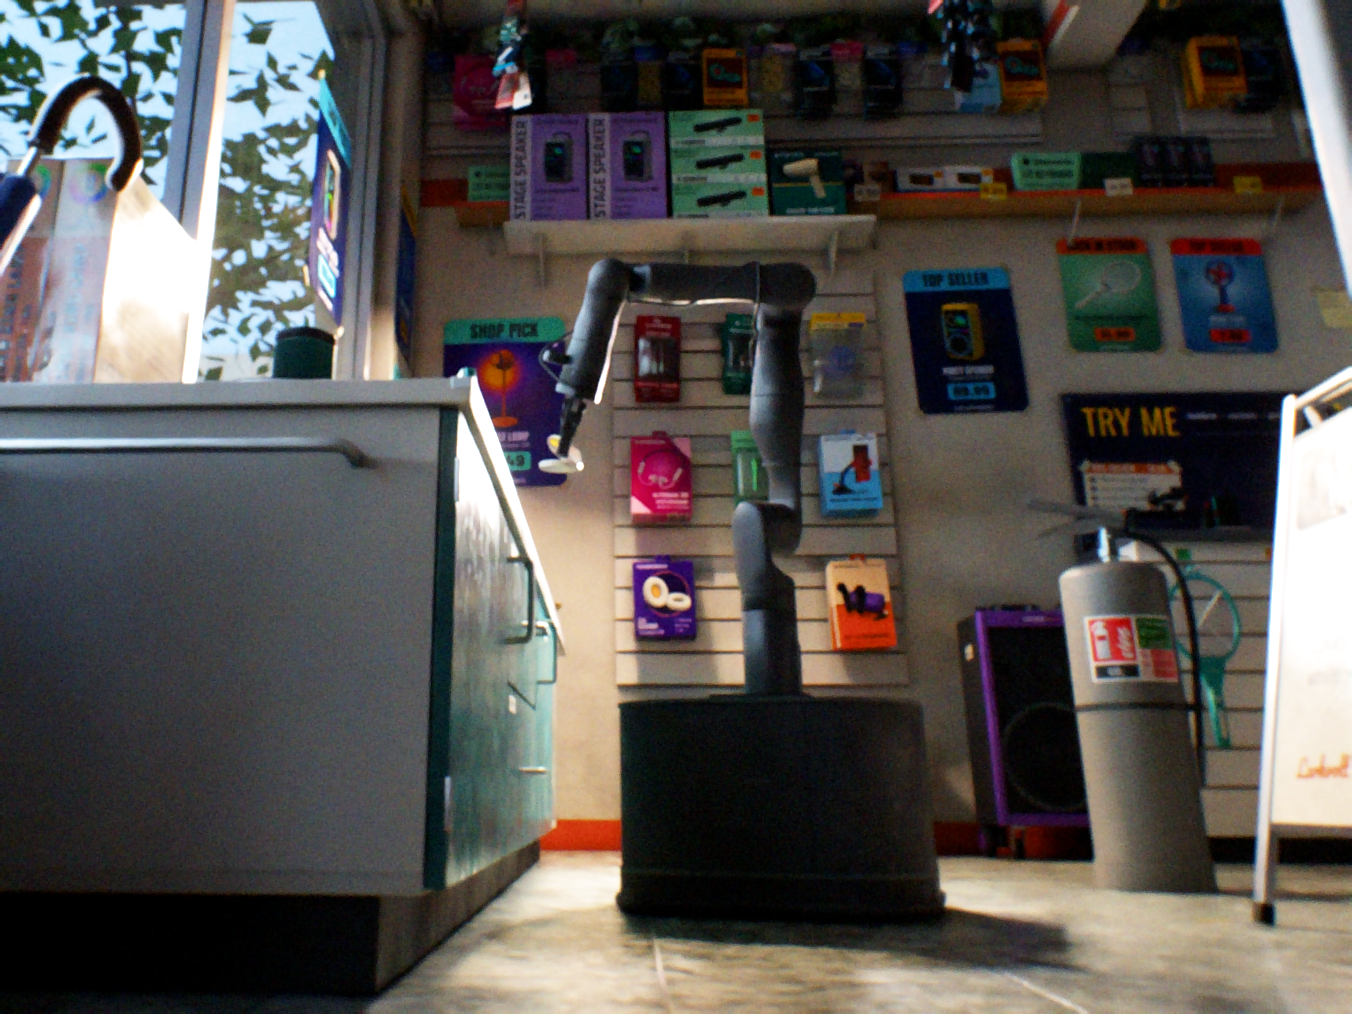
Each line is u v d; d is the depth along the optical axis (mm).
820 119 4523
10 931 1117
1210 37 4433
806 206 4229
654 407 4237
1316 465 1854
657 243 4356
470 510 1317
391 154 4166
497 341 4353
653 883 1812
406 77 4300
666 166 4375
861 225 4208
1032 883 2528
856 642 3786
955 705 3863
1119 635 2475
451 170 4594
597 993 1100
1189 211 4351
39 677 1173
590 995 1089
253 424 1246
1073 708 3489
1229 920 1787
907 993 1112
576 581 4057
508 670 1745
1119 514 2621
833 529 4051
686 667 3929
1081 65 4562
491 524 1531
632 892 1840
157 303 1541
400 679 1154
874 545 4026
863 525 4063
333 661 1163
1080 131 4507
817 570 4006
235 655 1170
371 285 3944
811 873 1745
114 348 1407
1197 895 2247
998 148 4502
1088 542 3992
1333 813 1610
